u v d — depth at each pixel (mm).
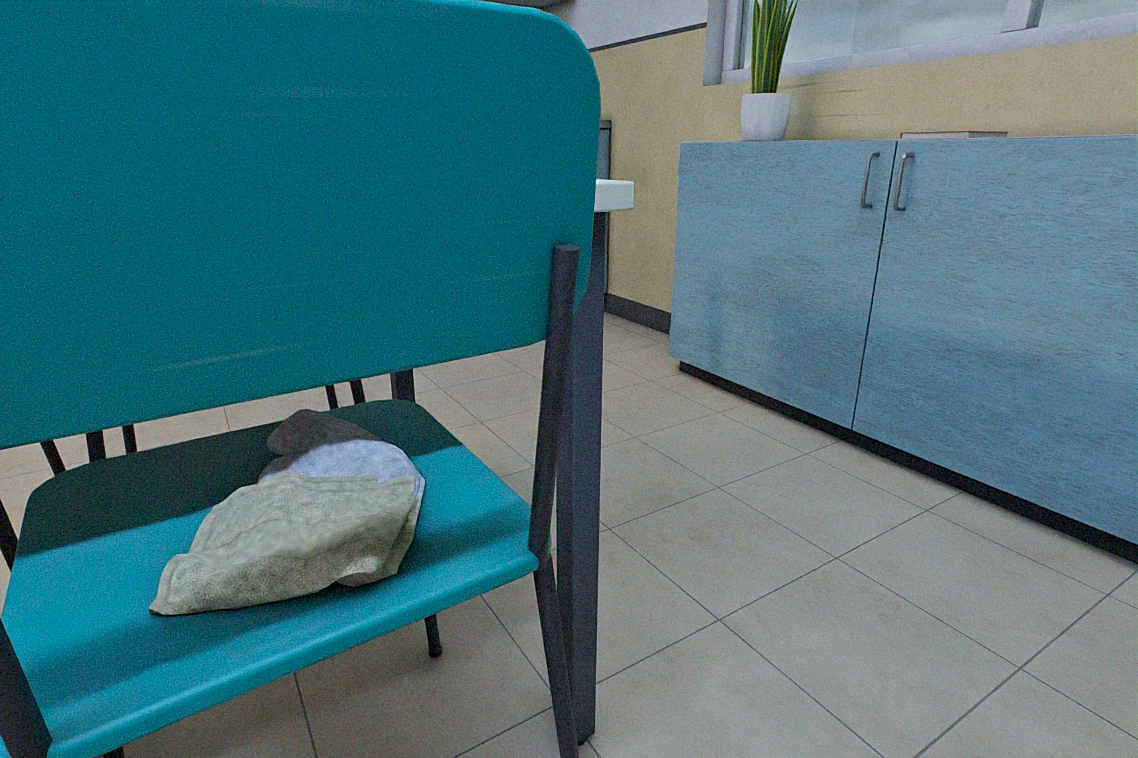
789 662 1006
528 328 435
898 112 1756
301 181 315
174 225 292
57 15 243
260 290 326
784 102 1882
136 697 391
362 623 453
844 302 1639
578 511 738
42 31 243
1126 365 1165
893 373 1556
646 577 1209
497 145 366
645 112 2652
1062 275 1224
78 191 268
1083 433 1239
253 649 427
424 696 946
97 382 302
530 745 868
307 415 685
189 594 458
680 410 1976
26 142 253
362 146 325
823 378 1735
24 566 515
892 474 1583
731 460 1659
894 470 1603
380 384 2201
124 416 314
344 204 332
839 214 1608
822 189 1637
